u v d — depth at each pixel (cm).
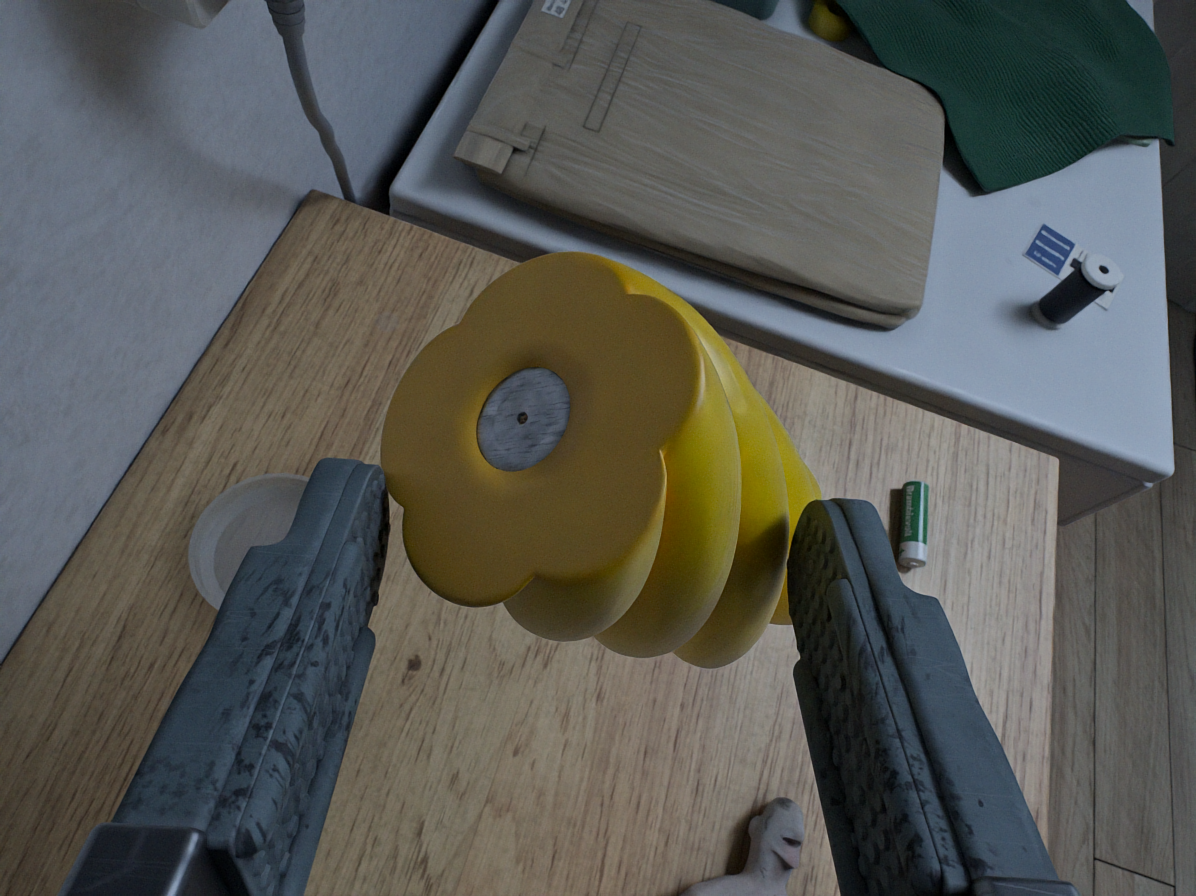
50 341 30.4
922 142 58.4
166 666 35.0
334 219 46.6
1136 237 62.3
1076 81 65.0
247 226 42.0
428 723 35.8
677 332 12.5
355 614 13.1
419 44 57.0
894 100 60.1
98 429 35.4
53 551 35.3
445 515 13.6
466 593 12.8
